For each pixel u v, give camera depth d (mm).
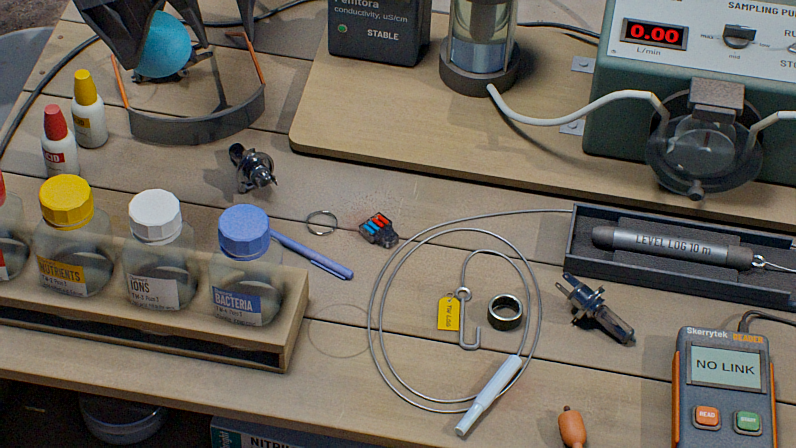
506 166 1649
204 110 1716
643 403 1474
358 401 1463
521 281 1568
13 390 1811
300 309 1503
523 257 1586
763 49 1584
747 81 1555
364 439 1449
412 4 1678
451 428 1447
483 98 1718
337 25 1720
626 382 1489
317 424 1446
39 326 1500
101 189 1632
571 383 1486
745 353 1477
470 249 1596
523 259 1585
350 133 1674
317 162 1670
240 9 1568
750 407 1438
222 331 1456
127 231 1594
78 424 1784
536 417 1458
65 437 1772
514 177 1639
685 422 1425
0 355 1486
